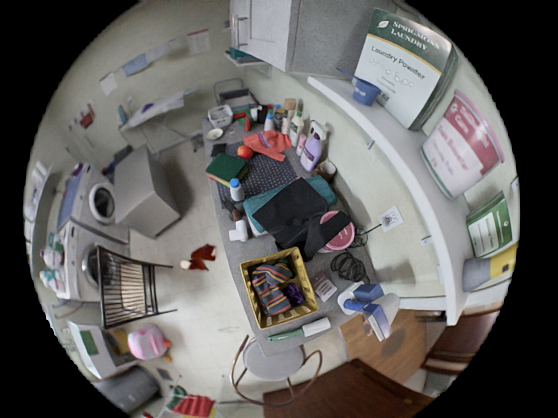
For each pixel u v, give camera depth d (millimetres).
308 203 548
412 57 77
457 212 124
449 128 84
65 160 553
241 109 995
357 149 502
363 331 1134
